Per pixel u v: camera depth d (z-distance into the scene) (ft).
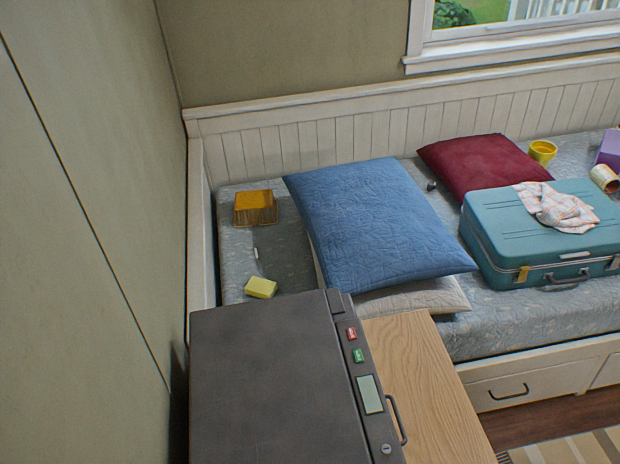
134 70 3.723
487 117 6.905
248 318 3.418
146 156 3.646
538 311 4.898
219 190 6.636
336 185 5.243
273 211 5.979
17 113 1.670
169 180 4.473
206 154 6.447
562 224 4.962
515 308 4.920
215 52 5.852
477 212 5.260
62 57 2.200
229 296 5.220
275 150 6.606
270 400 2.949
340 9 5.798
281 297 3.545
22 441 1.371
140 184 3.306
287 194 6.492
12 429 1.332
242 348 3.235
